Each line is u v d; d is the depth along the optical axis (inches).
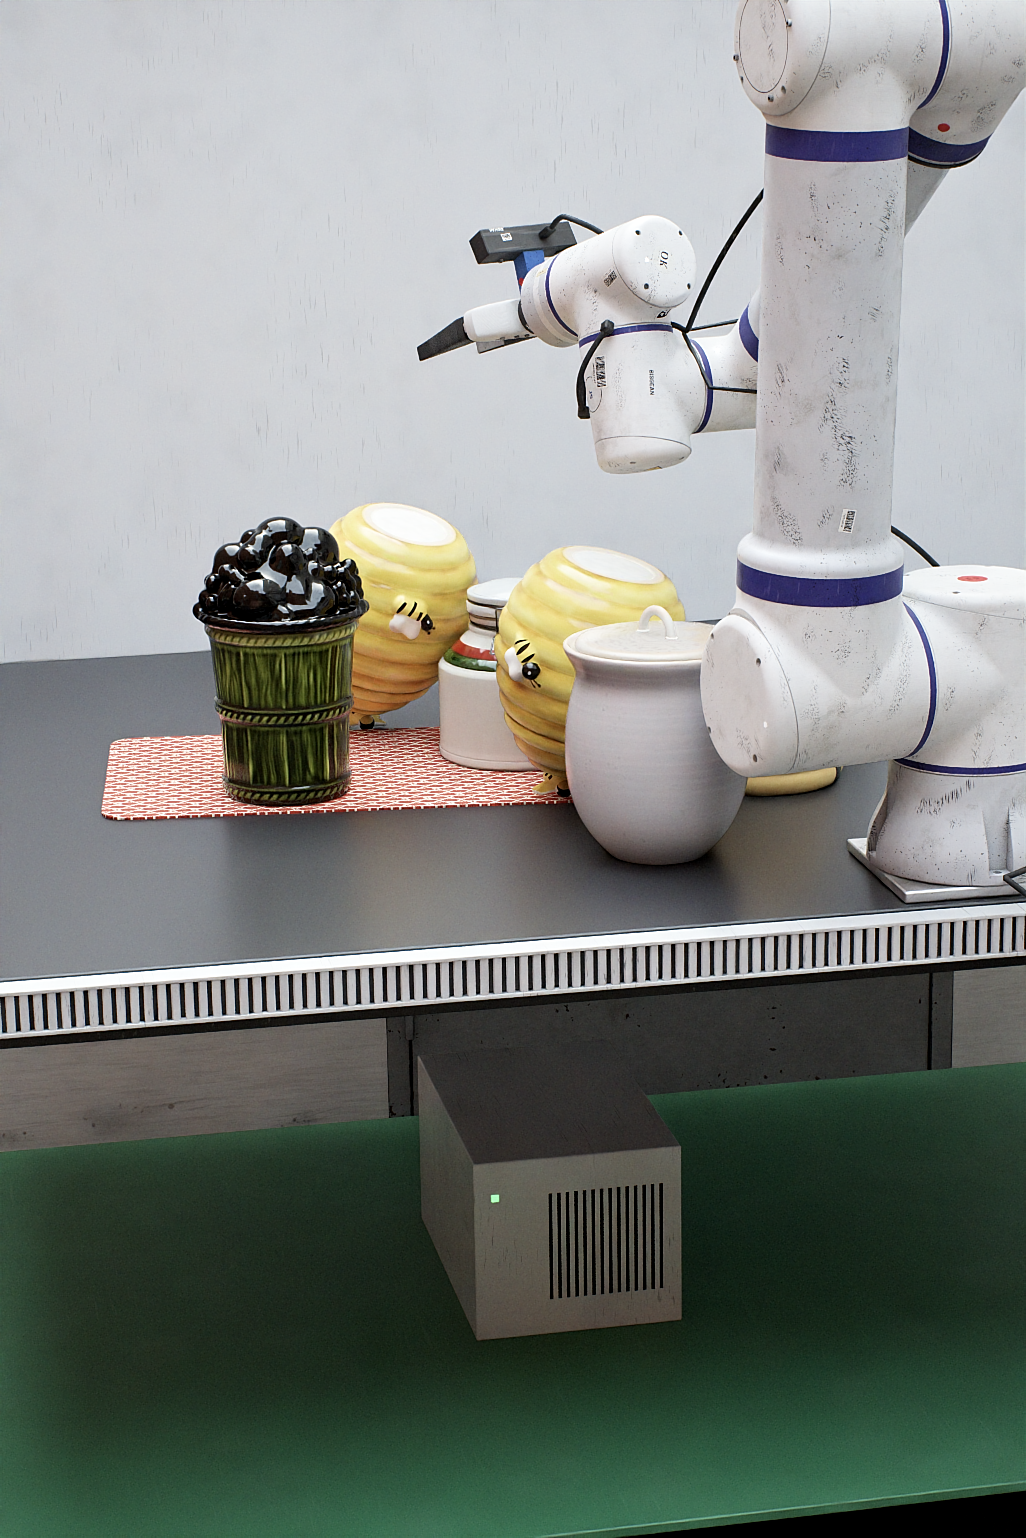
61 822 135.52
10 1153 168.70
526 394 166.66
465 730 142.15
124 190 160.11
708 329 167.80
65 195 159.50
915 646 120.33
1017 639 121.43
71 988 114.99
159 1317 148.65
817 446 116.49
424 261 163.98
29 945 119.37
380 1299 150.19
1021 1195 160.95
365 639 144.00
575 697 127.26
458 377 165.79
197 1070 189.58
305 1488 132.26
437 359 165.39
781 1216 158.91
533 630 132.43
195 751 146.16
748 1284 151.13
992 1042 199.96
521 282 137.80
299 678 135.14
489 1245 144.56
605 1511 129.93
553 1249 145.23
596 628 129.15
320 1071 191.20
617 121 164.07
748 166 165.91
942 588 122.04
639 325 131.51
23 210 159.36
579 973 118.75
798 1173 164.26
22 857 130.57
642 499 169.27
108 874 128.05
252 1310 149.24
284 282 162.71
